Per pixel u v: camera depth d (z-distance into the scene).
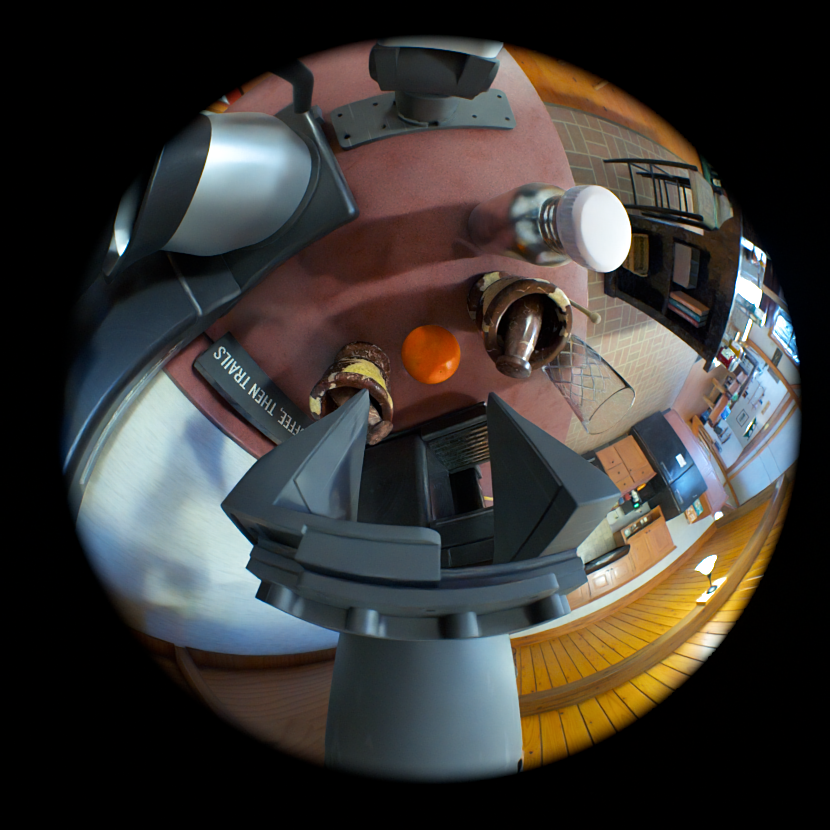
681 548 1.079
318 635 0.212
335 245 0.180
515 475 0.075
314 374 0.305
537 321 0.178
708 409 2.919
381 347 0.287
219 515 0.185
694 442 1.527
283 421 0.302
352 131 0.071
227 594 0.125
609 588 1.367
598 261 0.067
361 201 0.147
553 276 0.220
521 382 0.356
